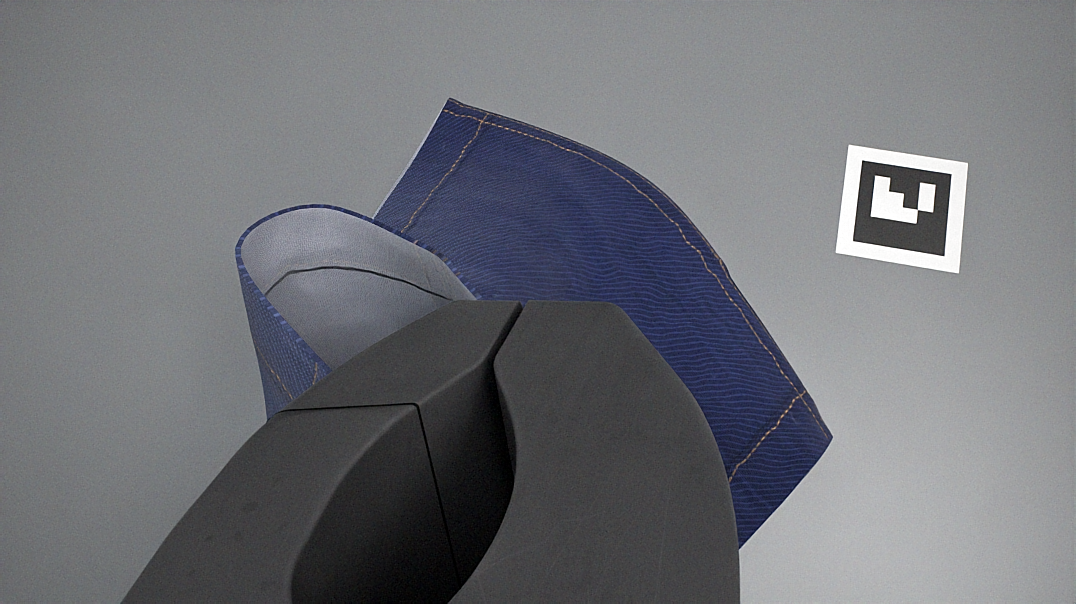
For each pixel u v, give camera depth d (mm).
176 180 359
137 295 347
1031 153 338
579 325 130
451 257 295
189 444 330
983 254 329
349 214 201
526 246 303
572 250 319
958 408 315
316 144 359
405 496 112
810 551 305
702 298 327
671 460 94
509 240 301
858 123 346
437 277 200
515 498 91
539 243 308
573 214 326
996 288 325
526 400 108
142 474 328
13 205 361
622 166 345
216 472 326
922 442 312
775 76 354
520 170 337
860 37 356
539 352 121
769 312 328
